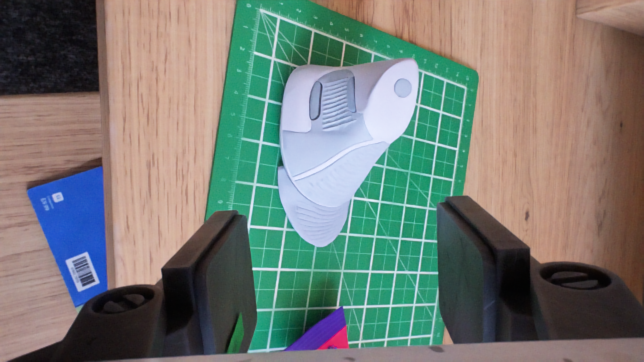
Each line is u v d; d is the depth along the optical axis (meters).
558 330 0.055
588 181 0.511
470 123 0.388
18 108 0.452
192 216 0.262
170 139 0.252
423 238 0.365
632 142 0.565
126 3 0.235
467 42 0.383
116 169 0.238
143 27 0.241
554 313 0.059
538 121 0.449
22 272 0.463
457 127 0.379
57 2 0.856
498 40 0.406
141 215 0.246
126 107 0.239
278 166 0.288
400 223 0.350
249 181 0.277
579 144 0.495
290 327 0.301
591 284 0.067
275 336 0.295
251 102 0.274
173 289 0.079
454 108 0.375
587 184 0.510
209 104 0.263
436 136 0.366
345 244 0.322
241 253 0.108
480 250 0.079
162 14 0.245
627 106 0.551
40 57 0.847
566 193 0.487
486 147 0.407
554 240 0.480
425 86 0.355
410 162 0.351
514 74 0.422
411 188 0.354
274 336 0.294
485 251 0.078
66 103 0.474
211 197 0.265
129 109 0.239
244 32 0.269
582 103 0.493
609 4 0.446
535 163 0.451
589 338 0.053
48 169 0.469
